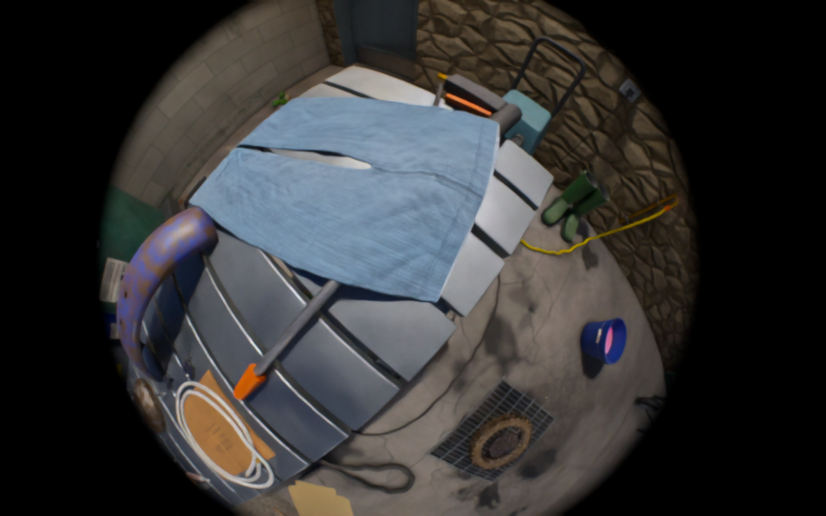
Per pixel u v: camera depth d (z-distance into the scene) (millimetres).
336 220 233
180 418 162
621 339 719
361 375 209
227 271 231
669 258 543
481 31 567
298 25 815
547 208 1052
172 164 895
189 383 183
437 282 226
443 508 689
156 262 152
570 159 882
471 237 241
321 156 265
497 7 374
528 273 1019
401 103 284
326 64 1415
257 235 238
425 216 221
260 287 227
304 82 1382
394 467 766
